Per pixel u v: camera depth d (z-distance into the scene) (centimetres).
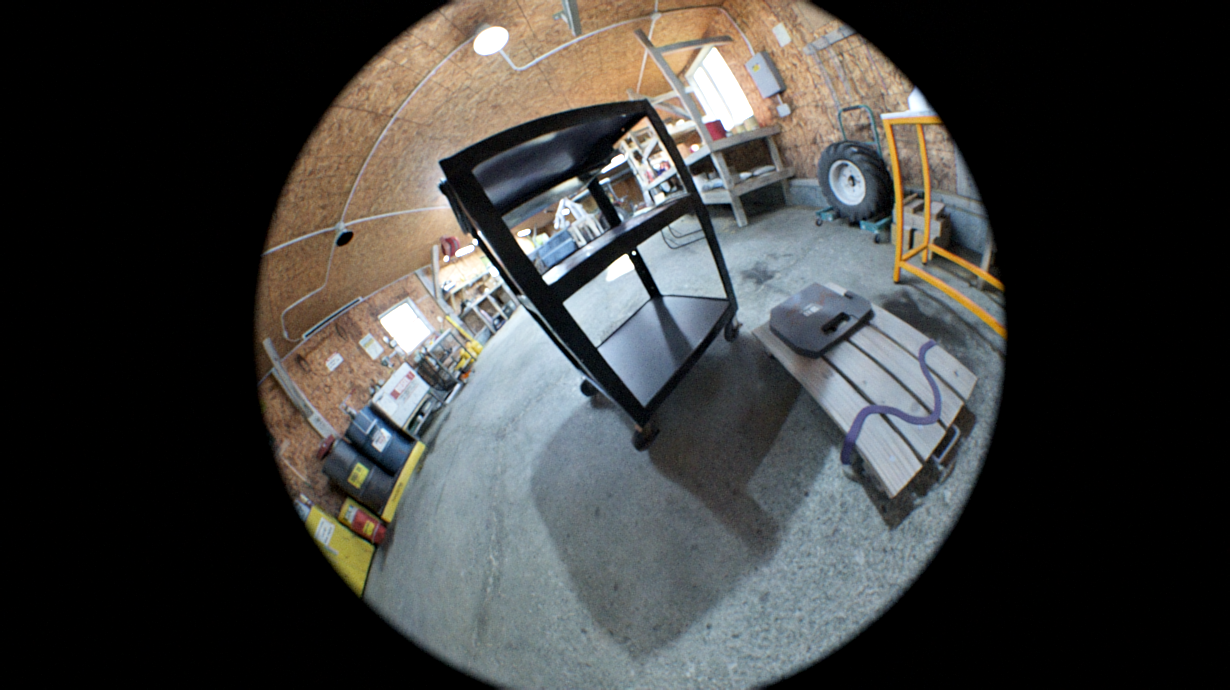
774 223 176.8
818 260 103.1
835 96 59.3
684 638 19.8
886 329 39.7
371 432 137.1
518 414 142.9
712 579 32.1
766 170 186.4
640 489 64.9
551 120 35.1
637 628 25.5
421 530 78.7
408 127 69.3
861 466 29.3
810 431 49.6
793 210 180.4
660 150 375.3
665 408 88.6
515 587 42.7
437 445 177.6
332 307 130.9
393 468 148.1
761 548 33.2
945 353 20.1
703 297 101.8
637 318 120.4
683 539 45.2
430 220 237.1
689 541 44.0
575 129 47.4
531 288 42.8
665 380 74.4
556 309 46.7
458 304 455.3
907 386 26.7
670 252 254.1
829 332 54.1
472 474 110.8
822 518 29.9
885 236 77.3
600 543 53.0
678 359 79.2
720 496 50.9
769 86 101.1
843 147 66.9
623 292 223.3
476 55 50.4
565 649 20.4
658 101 220.4
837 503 30.1
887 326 39.9
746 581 27.8
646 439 72.8
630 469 73.3
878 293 61.7
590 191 98.4
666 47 97.1
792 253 123.6
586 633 25.8
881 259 70.6
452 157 26.4
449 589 39.6
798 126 118.7
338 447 85.8
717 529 43.4
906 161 42.9
